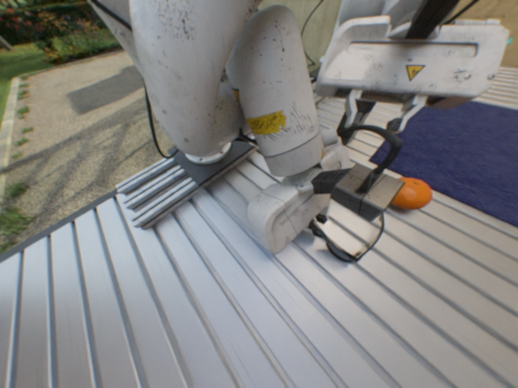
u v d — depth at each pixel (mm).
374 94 202
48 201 1278
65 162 1586
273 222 154
